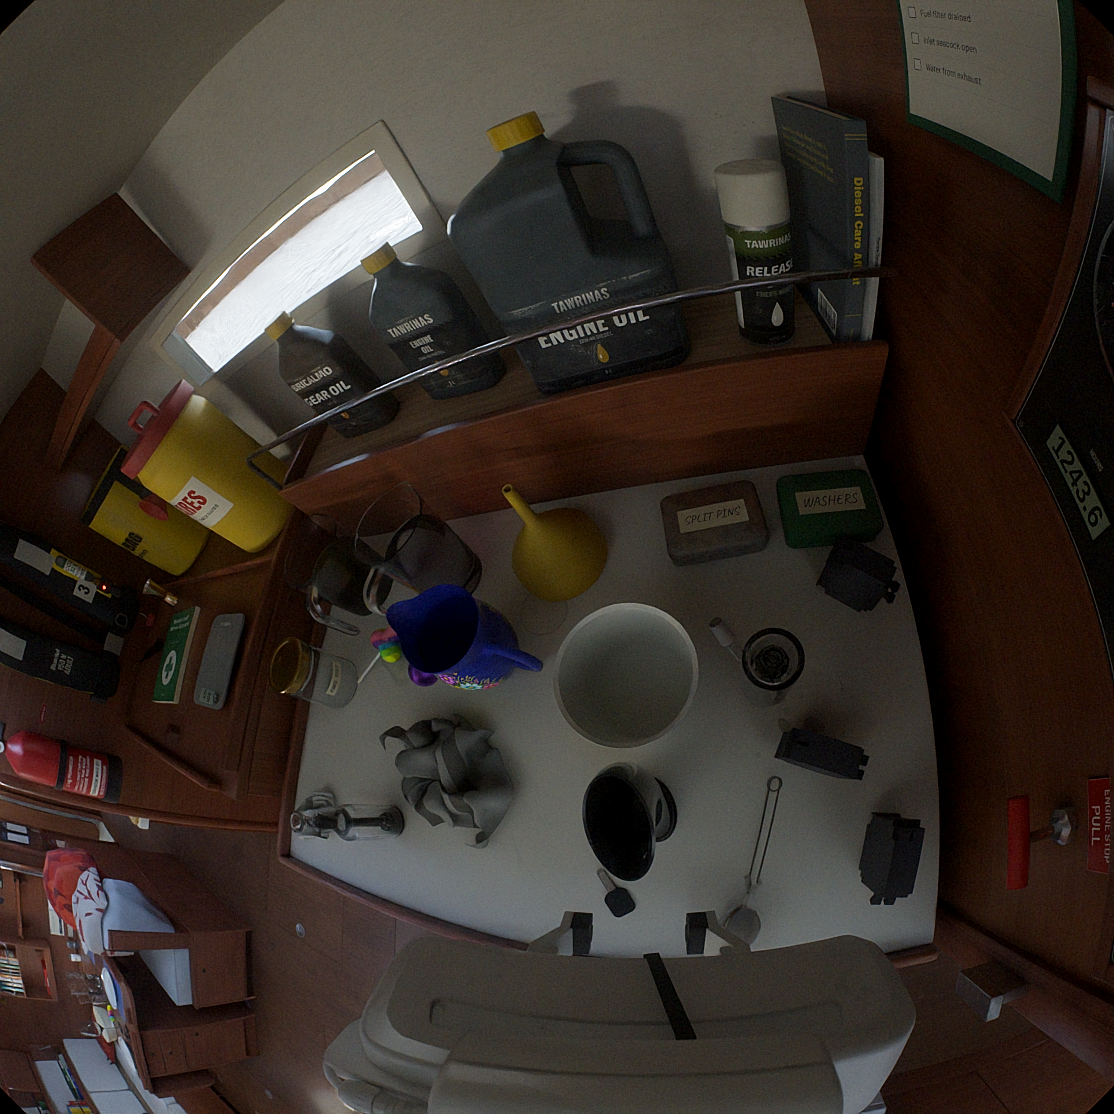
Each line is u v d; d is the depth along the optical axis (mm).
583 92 278
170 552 766
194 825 832
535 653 497
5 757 371
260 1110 677
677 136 310
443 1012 96
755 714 377
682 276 467
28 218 123
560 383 450
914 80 99
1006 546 215
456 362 387
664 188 368
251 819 996
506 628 448
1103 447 86
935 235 195
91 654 630
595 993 107
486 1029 90
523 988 111
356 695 570
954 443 270
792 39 177
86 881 758
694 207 382
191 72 155
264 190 351
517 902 368
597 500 563
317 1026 973
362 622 629
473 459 517
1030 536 184
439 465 530
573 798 404
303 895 1309
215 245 406
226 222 379
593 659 435
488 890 384
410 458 519
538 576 492
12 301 204
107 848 1285
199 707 582
